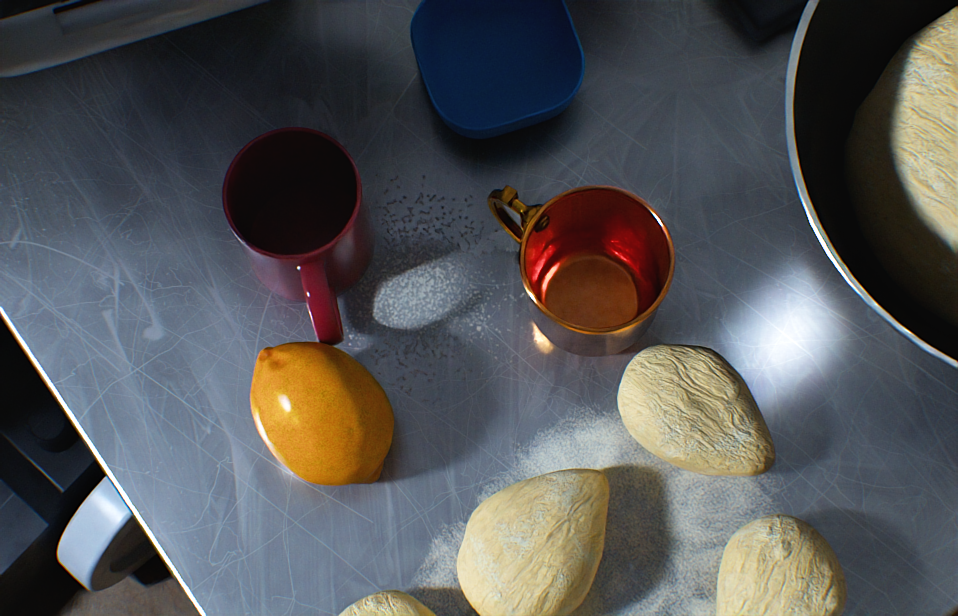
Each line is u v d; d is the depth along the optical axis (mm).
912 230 1070
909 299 1124
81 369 1142
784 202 1156
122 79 1191
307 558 1108
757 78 1178
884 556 1097
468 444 1122
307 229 1156
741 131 1169
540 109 1168
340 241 1060
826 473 1111
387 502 1115
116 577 1940
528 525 1062
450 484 1116
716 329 1136
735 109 1173
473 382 1132
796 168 1028
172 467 1125
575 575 1056
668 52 1184
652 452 1093
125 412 1134
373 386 1075
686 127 1171
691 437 1073
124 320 1149
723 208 1156
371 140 1175
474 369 1134
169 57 1194
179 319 1148
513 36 1184
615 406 1126
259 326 1146
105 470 1126
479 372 1134
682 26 1188
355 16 1197
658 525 1106
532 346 1137
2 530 1856
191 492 1120
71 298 1154
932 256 1071
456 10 1176
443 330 1141
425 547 1107
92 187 1173
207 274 1155
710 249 1149
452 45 1183
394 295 1148
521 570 1052
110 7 954
